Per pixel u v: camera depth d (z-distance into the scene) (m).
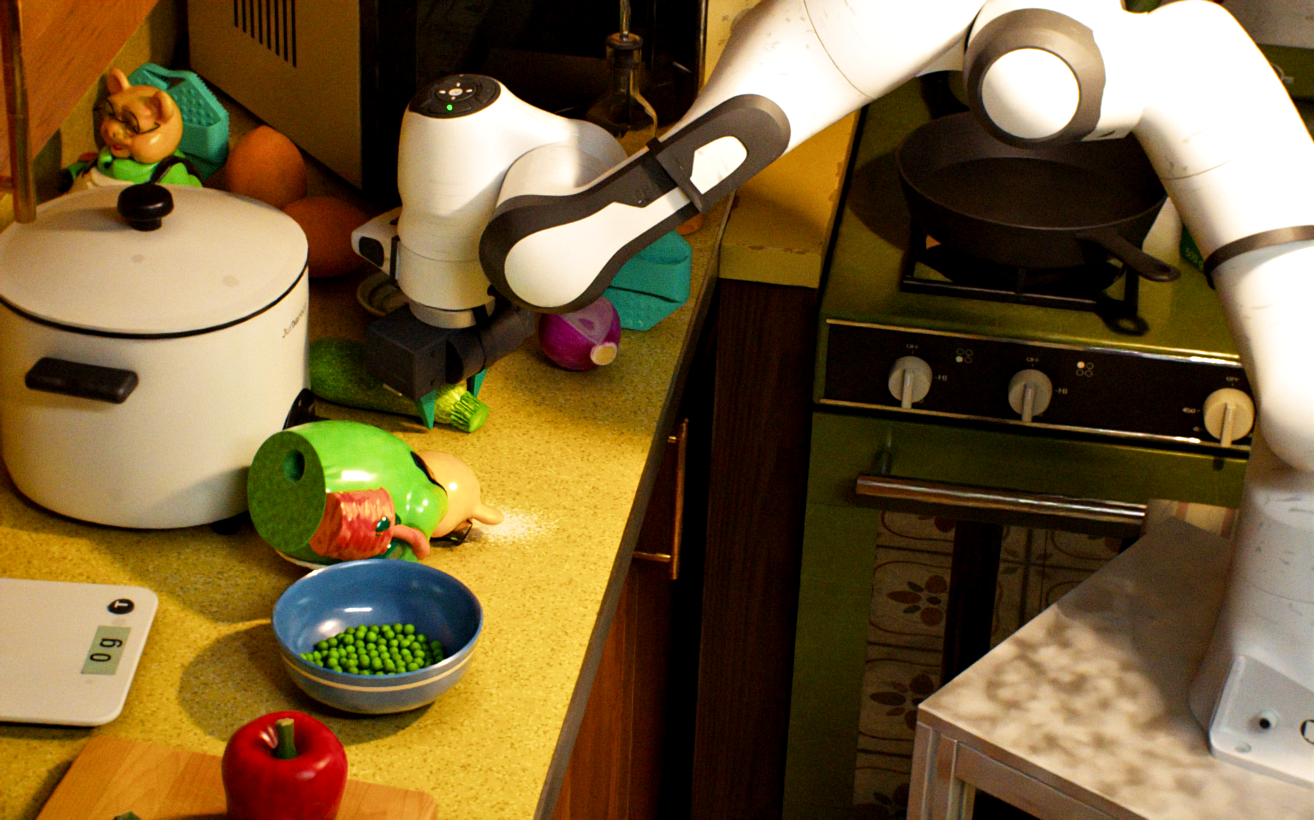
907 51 2.185
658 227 2.233
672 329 2.648
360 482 2.211
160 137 2.611
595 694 2.602
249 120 2.986
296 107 2.886
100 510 2.309
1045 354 2.752
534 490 2.410
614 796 2.842
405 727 2.132
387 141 2.780
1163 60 2.146
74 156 2.804
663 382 2.567
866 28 2.176
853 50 2.184
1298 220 2.172
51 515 2.352
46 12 1.748
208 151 2.802
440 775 2.085
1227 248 2.183
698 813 3.162
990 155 2.949
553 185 2.259
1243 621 2.352
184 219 2.326
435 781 2.079
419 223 2.343
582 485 2.420
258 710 2.142
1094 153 2.929
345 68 2.784
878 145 3.075
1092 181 2.912
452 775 2.086
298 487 2.219
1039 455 2.801
